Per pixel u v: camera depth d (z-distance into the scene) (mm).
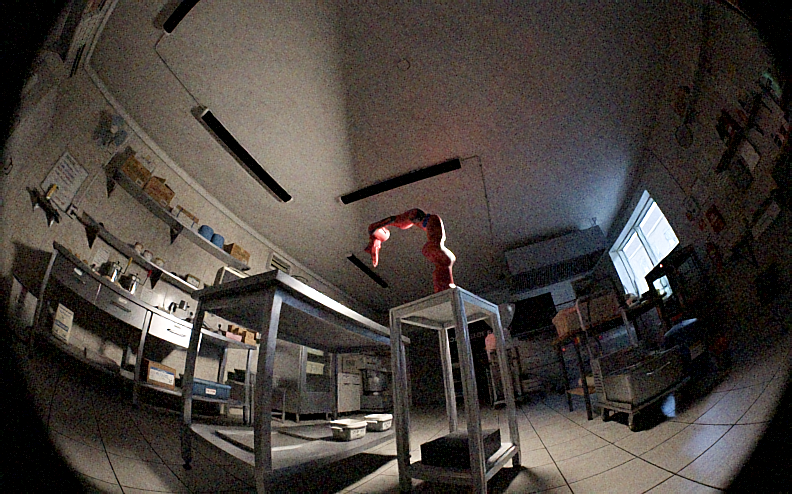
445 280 1277
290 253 4071
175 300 1907
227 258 2662
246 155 2262
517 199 3272
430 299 1051
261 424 482
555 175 2893
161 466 311
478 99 2059
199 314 865
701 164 1358
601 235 3429
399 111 2150
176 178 2190
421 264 4654
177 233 2070
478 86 1946
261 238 3496
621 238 3891
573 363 2675
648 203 2909
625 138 2293
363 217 3409
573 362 2683
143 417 671
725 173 993
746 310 696
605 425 837
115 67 894
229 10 1080
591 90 1844
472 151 2579
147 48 980
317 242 3842
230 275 1027
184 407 589
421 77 1875
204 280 2373
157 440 504
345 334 1376
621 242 4038
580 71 1694
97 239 1091
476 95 2024
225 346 2217
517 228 3869
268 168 2542
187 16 951
